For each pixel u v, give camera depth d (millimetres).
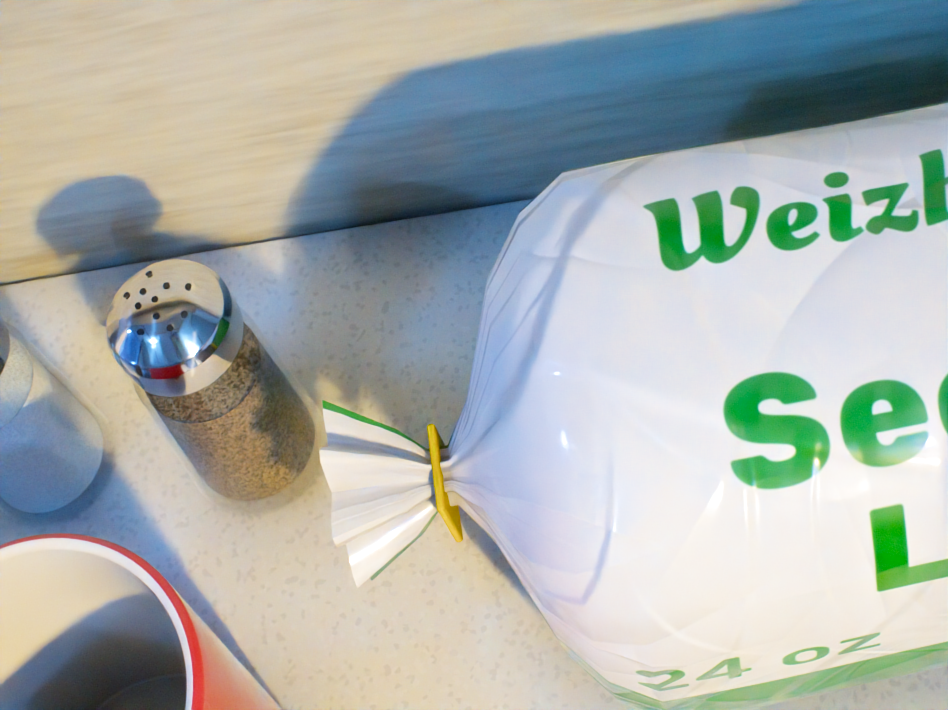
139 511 481
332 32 437
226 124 469
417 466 392
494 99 467
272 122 469
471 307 493
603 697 430
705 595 335
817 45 454
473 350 486
